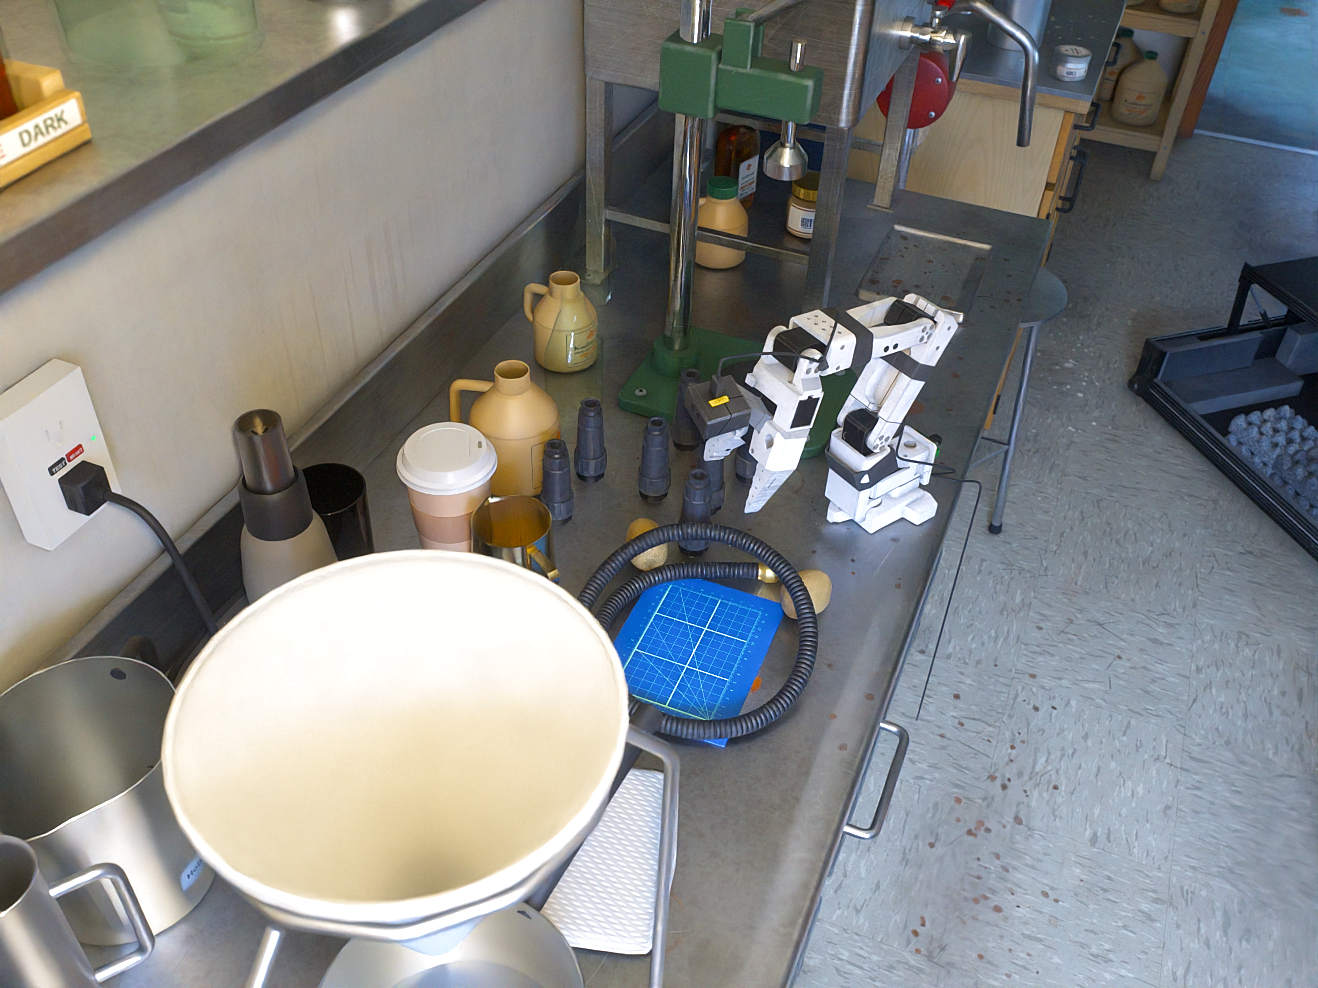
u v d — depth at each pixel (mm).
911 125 1986
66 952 716
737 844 938
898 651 1101
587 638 591
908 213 1762
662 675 1064
